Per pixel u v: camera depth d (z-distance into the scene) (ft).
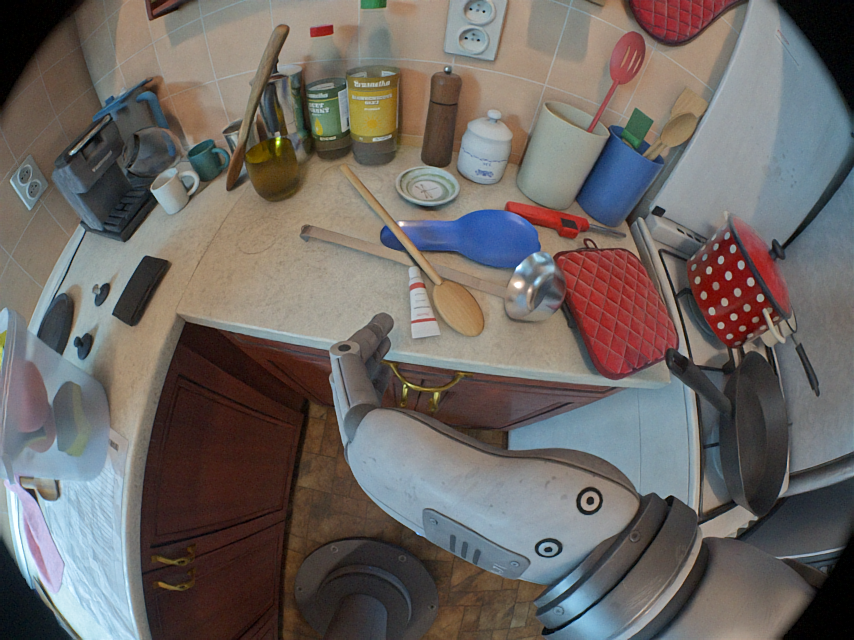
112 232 1.082
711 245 0.984
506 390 1.563
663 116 1.017
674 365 0.671
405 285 1.134
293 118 1.193
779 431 0.679
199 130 1.404
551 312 0.956
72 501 0.445
